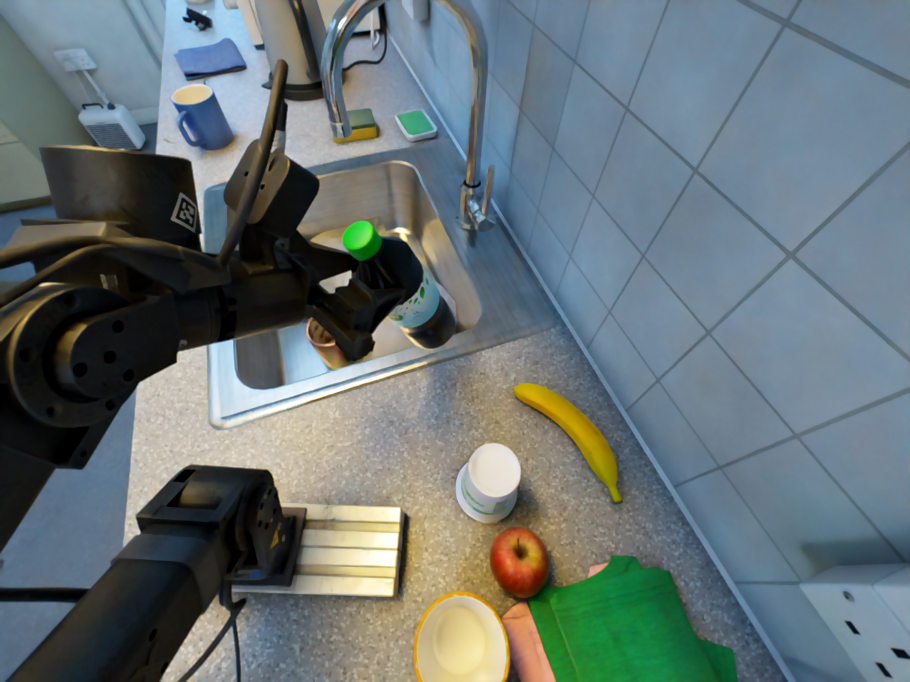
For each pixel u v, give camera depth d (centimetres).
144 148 236.5
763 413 32.7
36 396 14.9
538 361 56.6
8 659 109.0
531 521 45.3
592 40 39.3
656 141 35.3
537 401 50.5
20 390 14.3
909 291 22.1
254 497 31.0
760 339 31.1
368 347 27.3
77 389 15.7
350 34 42.6
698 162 31.9
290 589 38.3
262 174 20.0
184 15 120.8
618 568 41.7
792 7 23.5
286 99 95.2
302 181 23.8
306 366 75.0
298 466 48.5
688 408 40.8
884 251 22.6
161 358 19.8
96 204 19.0
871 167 22.1
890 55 20.3
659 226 37.7
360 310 27.3
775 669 38.5
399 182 85.6
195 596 25.7
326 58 43.6
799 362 28.8
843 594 26.4
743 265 30.7
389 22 111.2
